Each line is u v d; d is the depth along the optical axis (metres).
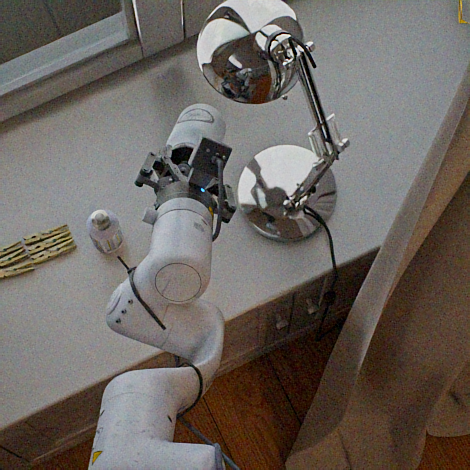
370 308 1.899
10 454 2.302
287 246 1.980
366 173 2.011
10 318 1.953
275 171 1.981
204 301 1.504
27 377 1.928
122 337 1.943
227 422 2.573
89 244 1.984
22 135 2.035
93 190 2.009
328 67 2.062
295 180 1.976
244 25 1.546
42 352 1.938
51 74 1.971
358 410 2.520
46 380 1.926
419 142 2.025
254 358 2.597
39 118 2.043
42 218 1.997
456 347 1.898
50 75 1.973
